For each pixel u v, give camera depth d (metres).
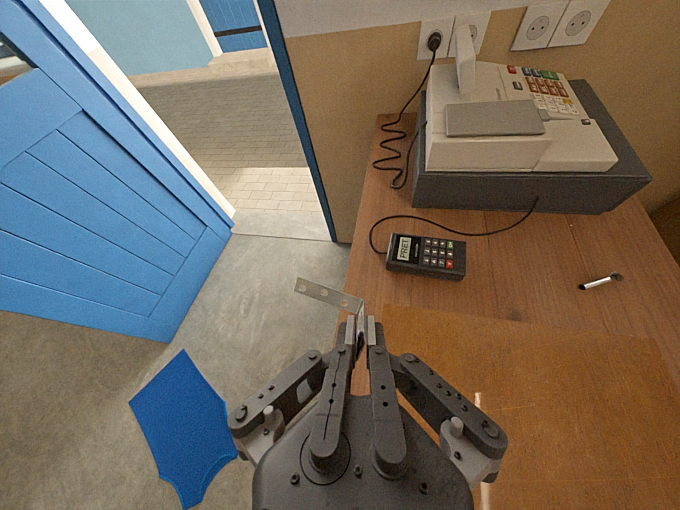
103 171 1.009
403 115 0.771
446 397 0.109
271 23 0.653
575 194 0.447
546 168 0.420
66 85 0.861
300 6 0.613
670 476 0.285
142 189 1.169
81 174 0.942
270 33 0.674
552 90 0.496
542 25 0.556
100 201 1.017
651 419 0.313
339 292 0.229
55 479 1.160
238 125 2.738
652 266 0.414
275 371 1.265
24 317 1.726
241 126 2.715
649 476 0.287
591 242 0.453
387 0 0.574
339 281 1.487
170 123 3.040
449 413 0.104
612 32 0.551
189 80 3.742
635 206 0.478
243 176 2.214
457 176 0.461
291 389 0.122
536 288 0.424
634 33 0.546
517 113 0.409
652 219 0.958
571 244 0.457
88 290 1.017
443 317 0.421
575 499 0.287
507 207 0.507
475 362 0.377
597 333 0.372
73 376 1.428
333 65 0.716
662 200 0.904
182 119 3.047
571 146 0.414
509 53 0.617
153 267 1.278
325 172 1.102
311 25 0.642
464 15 0.567
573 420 0.324
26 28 0.758
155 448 1.160
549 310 0.402
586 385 0.341
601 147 0.402
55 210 0.886
